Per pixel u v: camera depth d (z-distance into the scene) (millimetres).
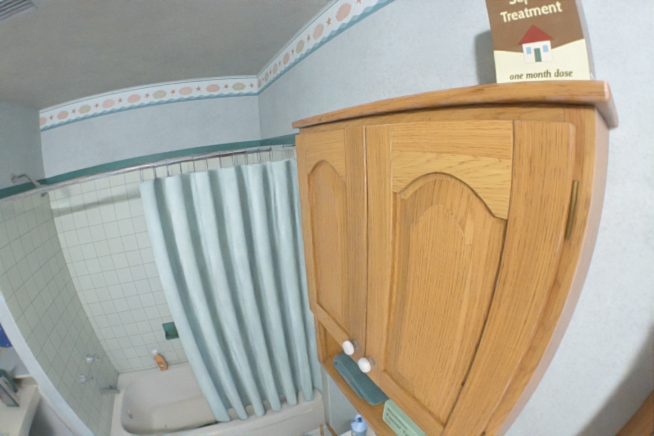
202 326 1047
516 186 192
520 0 178
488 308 242
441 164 267
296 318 1241
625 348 185
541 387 320
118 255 1430
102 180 1293
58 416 804
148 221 865
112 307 1457
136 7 503
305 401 1481
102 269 1388
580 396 242
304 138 576
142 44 763
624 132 180
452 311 283
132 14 531
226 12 698
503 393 212
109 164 1293
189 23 714
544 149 161
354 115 402
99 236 1346
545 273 174
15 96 627
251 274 1108
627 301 194
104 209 1334
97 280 1379
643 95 138
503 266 215
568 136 139
